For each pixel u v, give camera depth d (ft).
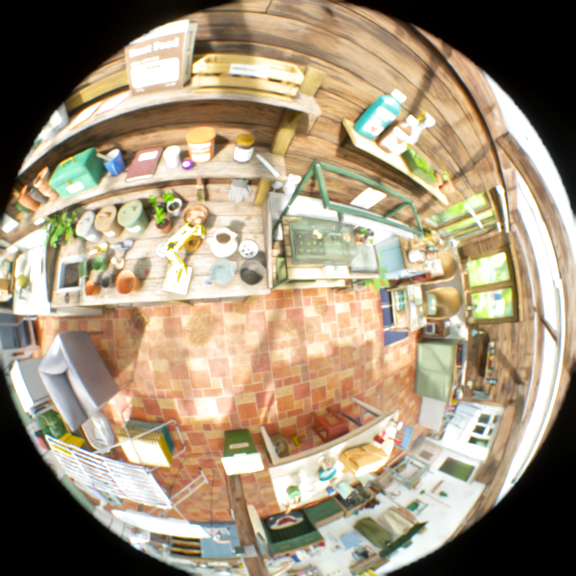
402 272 6.343
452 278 7.502
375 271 4.764
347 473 3.749
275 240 5.619
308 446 5.919
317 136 1.875
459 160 1.616
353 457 3.326
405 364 8.421
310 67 0.731
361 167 2.518
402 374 8.266
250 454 3.695
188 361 5.025
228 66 0.480
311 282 5.431
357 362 7.208
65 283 1.750
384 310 8.116
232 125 1.537
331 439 4.753
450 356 6.452
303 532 3.472
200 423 4.748
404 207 3.551
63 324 3.018
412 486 4.722
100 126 0.577
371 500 4.775
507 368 3.559
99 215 1.690
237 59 0.552
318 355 6.611
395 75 0.632
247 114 1.402
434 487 3.716
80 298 1.849
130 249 2.404
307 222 4.193
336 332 7.005
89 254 1.998
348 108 1.324
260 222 3.357
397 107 0.946
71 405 1.636
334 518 4.104
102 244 2.075
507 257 3.955
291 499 3.003
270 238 2.990
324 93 1.130
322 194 2.264
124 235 2.362
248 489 4.625
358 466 2.980
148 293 2.483
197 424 4.700
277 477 3.069
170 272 2.586
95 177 0.979
